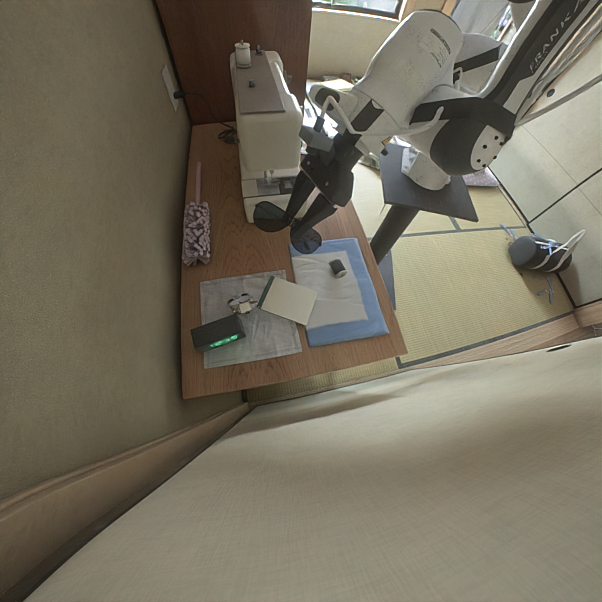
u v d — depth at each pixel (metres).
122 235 0.328
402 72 0.211
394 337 0.507
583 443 0.101
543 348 0.500
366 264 0.579
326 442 0.270
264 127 0.360
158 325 0.409
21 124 0.158
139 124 0.396
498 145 0.227
